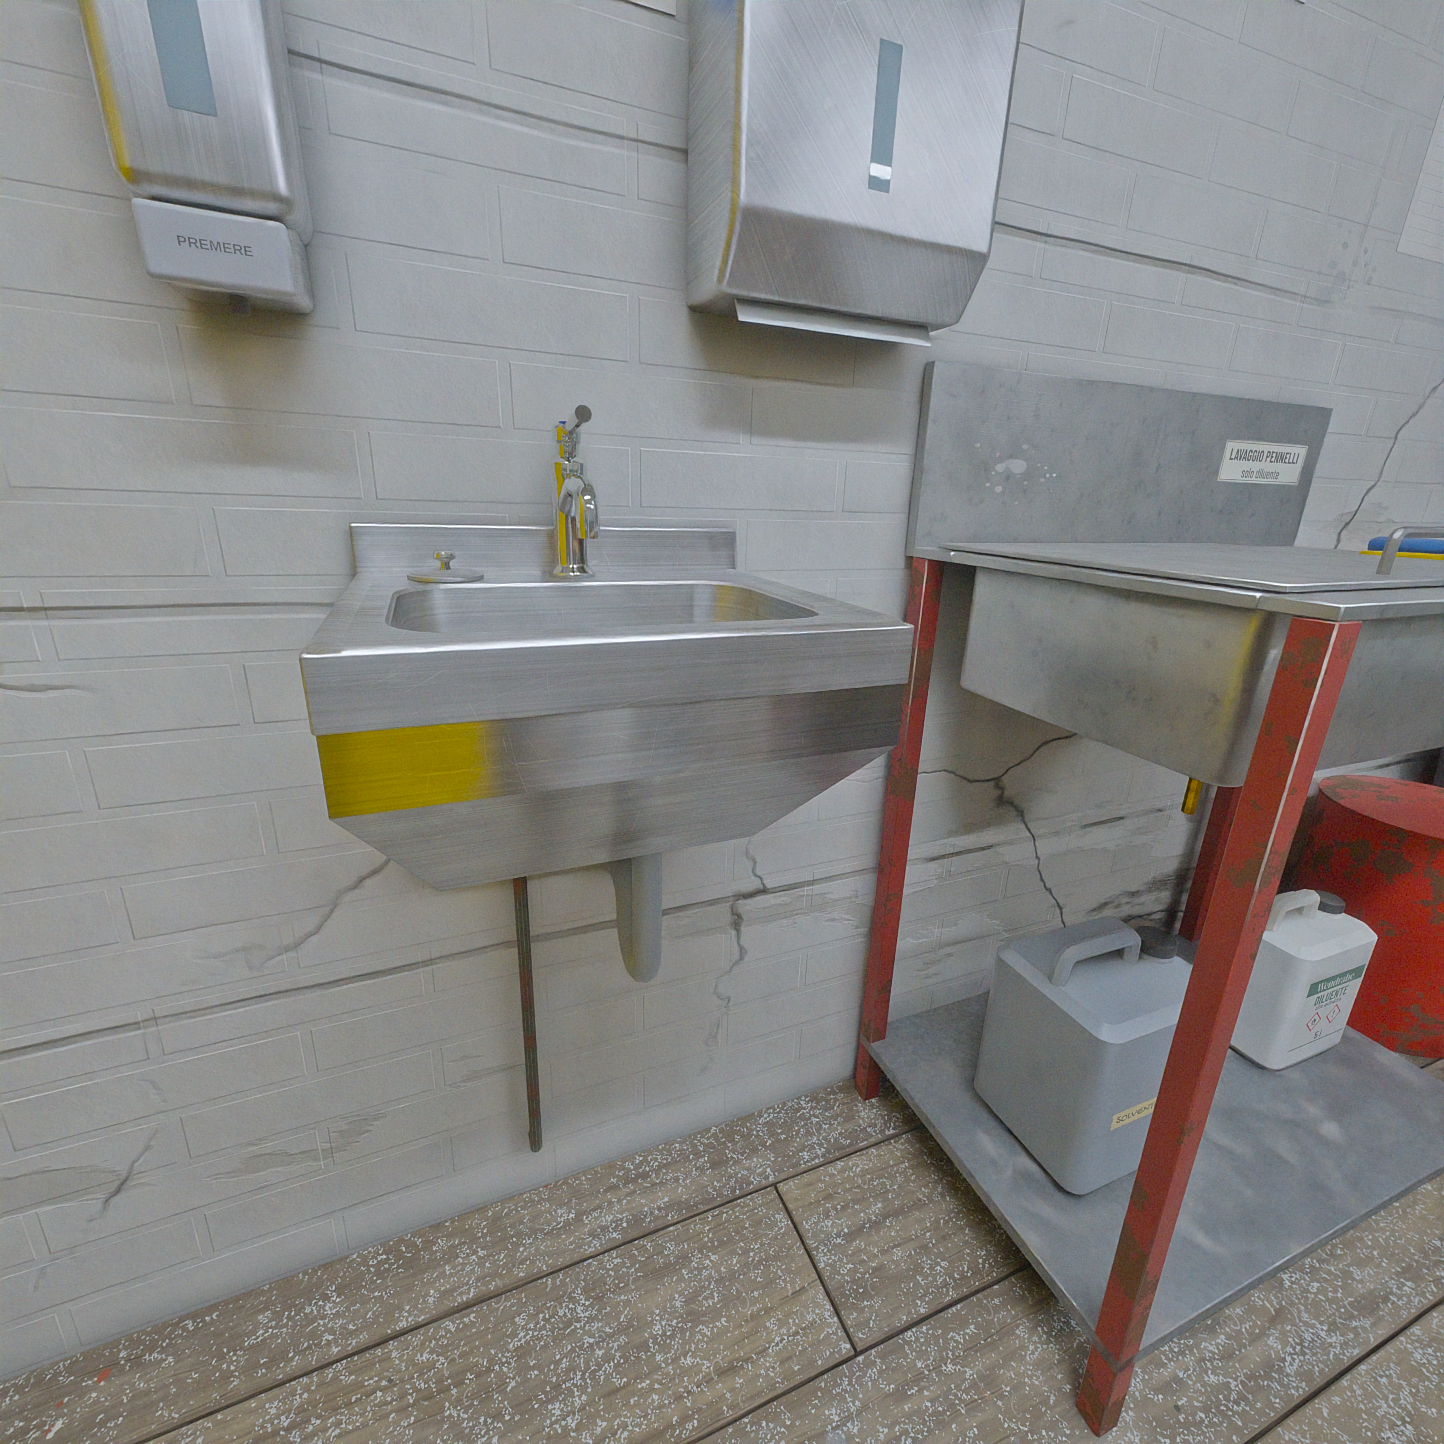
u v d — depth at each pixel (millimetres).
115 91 465
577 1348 815
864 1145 1076
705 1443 741
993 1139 958
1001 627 810
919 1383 796
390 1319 838
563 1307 854
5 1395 768
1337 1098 1051
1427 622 640
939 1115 991
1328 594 540
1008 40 648
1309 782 535
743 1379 793
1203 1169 930
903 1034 1135
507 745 426
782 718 499
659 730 463
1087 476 981
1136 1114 865
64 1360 797
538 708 425
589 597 675
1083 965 914
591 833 559
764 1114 1121
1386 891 1258
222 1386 776
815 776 572
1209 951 591
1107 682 688
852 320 724
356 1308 848
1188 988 611
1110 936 897
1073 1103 852
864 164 629
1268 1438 767
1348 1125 1007
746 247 626
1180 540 1093
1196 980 604
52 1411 755
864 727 531
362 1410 759
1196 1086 614
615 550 758
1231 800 1312
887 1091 1172
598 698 438
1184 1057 621
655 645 442
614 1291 872
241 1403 763
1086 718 714
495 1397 771
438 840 480
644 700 451
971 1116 991
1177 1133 635
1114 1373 728
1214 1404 792
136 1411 756
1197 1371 820
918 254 679
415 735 403
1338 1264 942
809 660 491
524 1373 792
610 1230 941
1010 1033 940
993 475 918
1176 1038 626
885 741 543
